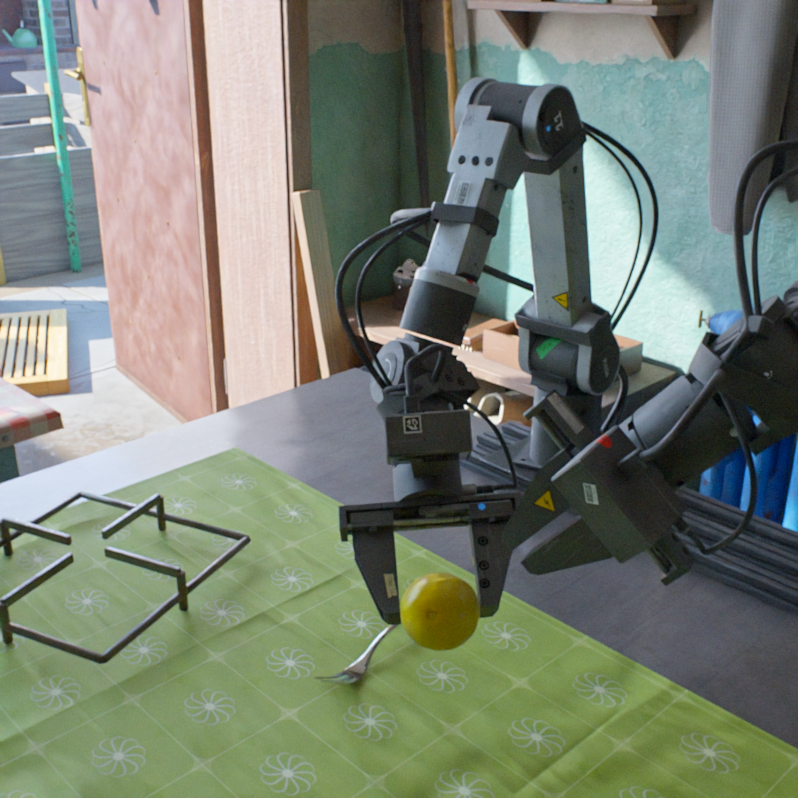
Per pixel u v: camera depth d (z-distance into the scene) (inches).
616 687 32.00
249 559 38.87
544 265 40.06
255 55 95.55
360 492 44.01
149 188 116.32
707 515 41.61
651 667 33.00
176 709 30.95
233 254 106.87
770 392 23.84
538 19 90.39
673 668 32.96
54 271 189.48
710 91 75.57
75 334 157.35
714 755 29.22
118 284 132.22
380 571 31.19
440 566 38.48
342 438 49.09
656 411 25.60
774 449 81.04
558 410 27.12
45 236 186.29
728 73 73.31
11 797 27.60
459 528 41.20
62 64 340.80
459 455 30.74
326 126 99.12
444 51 99.10
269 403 53.02
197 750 29.32
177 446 48.17
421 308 34.62
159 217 115.83
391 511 32.04
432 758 29.07
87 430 124.57
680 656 33.54
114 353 141.95
